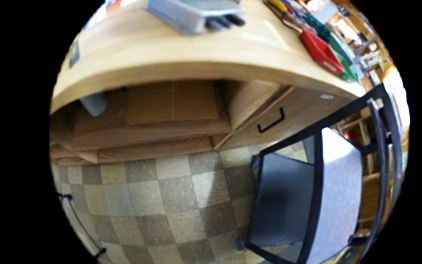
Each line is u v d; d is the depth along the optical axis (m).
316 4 1.604
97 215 0.592
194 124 0.605
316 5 1.623
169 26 0.155
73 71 0.083
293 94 0.368
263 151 0.981
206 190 0.969
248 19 0.227
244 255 0.884
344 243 0.440
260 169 0.953
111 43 0.117
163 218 0.806
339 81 0.301
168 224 0.803
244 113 0.548
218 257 0.822
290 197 0.950
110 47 0.115
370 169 1.130
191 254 0.772
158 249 0.704
